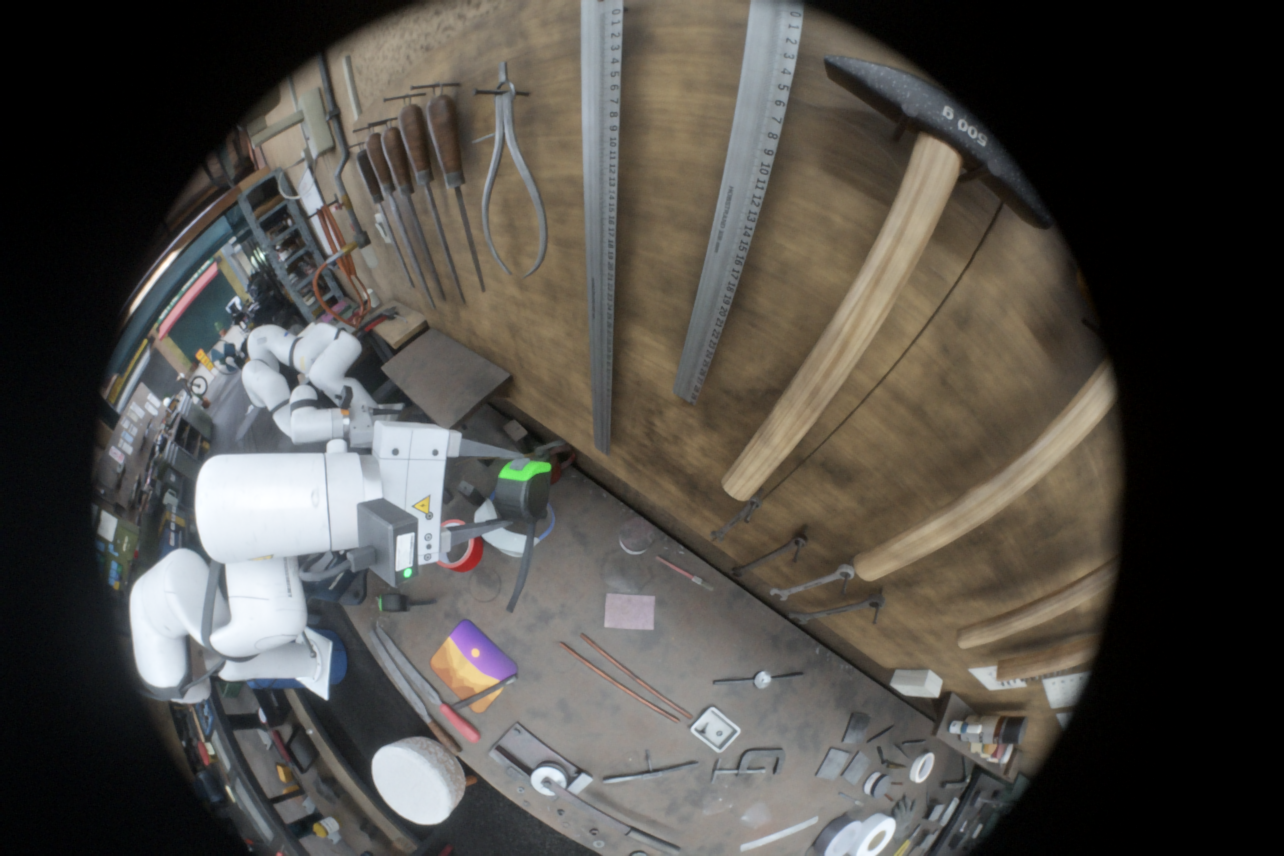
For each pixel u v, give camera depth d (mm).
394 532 139
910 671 311
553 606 593
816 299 141
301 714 759
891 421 156
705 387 270
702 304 180
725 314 174
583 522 675
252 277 1650
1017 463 62
